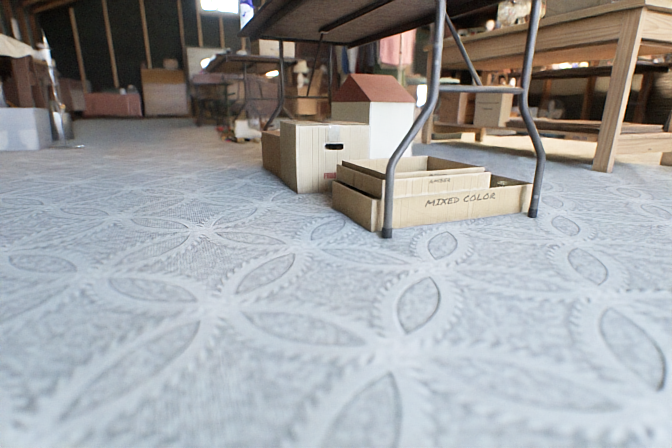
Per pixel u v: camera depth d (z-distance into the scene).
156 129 5.135
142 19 8.136
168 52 8.486
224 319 0.631
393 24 1.852
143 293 0.714
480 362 0.532
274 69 4.170
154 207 1.302
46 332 0.590
